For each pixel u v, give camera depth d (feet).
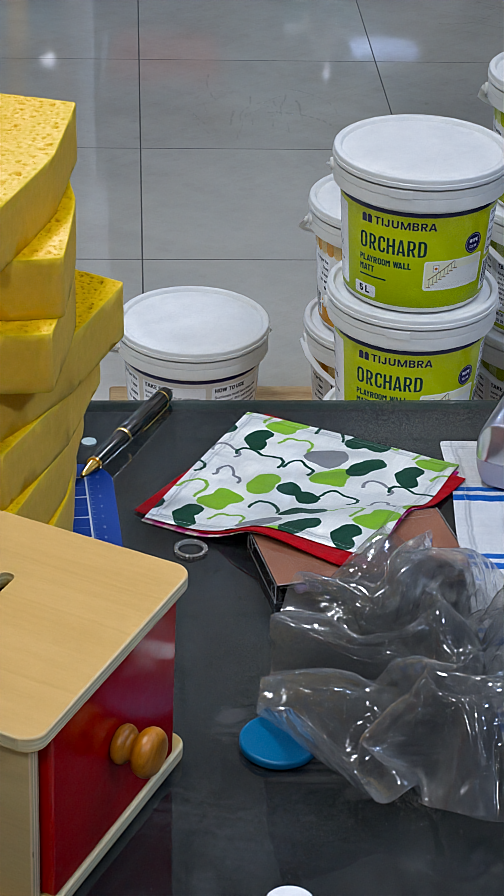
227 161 15.129
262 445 4.702
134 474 4.657
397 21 18.067
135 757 3.362
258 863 3.536
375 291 8.972
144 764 3.361
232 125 15.765
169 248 13.763
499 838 3.611
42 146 3.920
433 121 9.220
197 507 4.459
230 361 10.077
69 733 3.232
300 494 4.519
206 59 17.054
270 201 14.506
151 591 3.469
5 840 3.281
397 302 8.950
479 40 17.686
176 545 4.328
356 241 8.933
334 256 10.004
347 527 4.317
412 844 3.590
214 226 14.100
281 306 13.047
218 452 4.668
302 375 12.243
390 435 4.848
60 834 3.301
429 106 16.252
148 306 10.448
